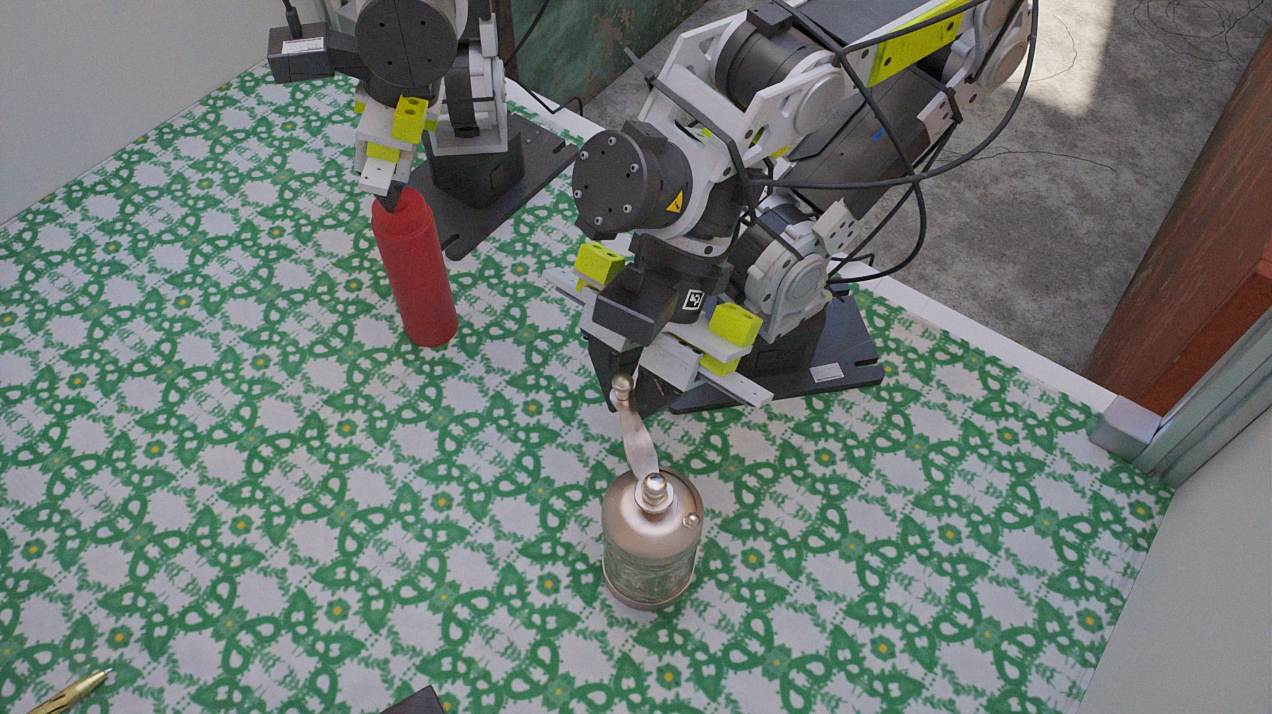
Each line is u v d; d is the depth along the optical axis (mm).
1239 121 1753
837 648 709
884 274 695
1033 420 830
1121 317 1704
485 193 959
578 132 1065
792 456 809
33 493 788
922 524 770
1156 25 2526
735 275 740
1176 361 946
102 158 1031
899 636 714
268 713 681
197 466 803
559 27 2062
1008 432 823
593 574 744
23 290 922
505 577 743
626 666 701
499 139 927
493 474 798
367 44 551
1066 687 691
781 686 692
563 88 2205
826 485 792
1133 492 787
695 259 577
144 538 763
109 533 766
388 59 559
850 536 764
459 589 737
